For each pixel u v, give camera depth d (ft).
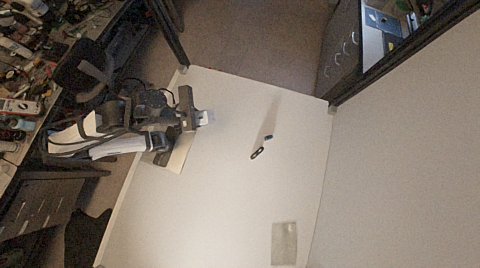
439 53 1.006
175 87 2.730
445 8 0.895
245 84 2.774
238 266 1.985
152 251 2.003
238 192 2.267
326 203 2.075
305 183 2.321
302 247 2.067
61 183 3.237
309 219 2.176
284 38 6.530
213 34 6.505
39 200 2.807
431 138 0.959
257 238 2.095
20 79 2.769
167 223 2.118
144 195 2.215
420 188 0.942
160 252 2.004
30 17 2.371
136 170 2.314
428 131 0.994
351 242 1.404
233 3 7.101
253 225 2.143
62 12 3.391
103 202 4.544
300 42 6.493
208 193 2.253
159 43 6.329
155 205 2.182
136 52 6.186
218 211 2.186
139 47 6.262
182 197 2.227
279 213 2.195
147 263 1.953
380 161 1.387
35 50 2.994
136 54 6.156
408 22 2.307
